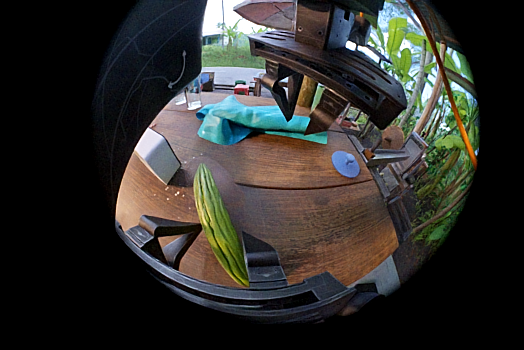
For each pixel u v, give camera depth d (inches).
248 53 358.32
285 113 5.78
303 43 2.51
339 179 7.52
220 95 15.99
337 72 3.05
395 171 17.89
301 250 3.30
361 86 2.71
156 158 3.14
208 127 7.72
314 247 3.44
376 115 2.04
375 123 2.17
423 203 22.67
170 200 3.31
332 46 2.33
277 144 9.58
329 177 7.59
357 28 2.55
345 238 3.73
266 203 5.36
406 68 52.45
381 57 53.58
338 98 2.65
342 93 2.49
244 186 5.94
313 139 10.79
